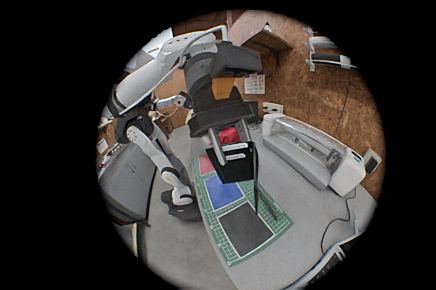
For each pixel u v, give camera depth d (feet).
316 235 0.375
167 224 2.056
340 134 0.789
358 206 0.336
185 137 7.805
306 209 0.586
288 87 1.288
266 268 0.277
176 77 6.925
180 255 1.278
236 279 0.219
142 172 2.753
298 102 1.275
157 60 0.177
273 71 1.342
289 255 0.322
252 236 0.482
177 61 5.443
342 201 0.498
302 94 1.123
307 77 0.861
